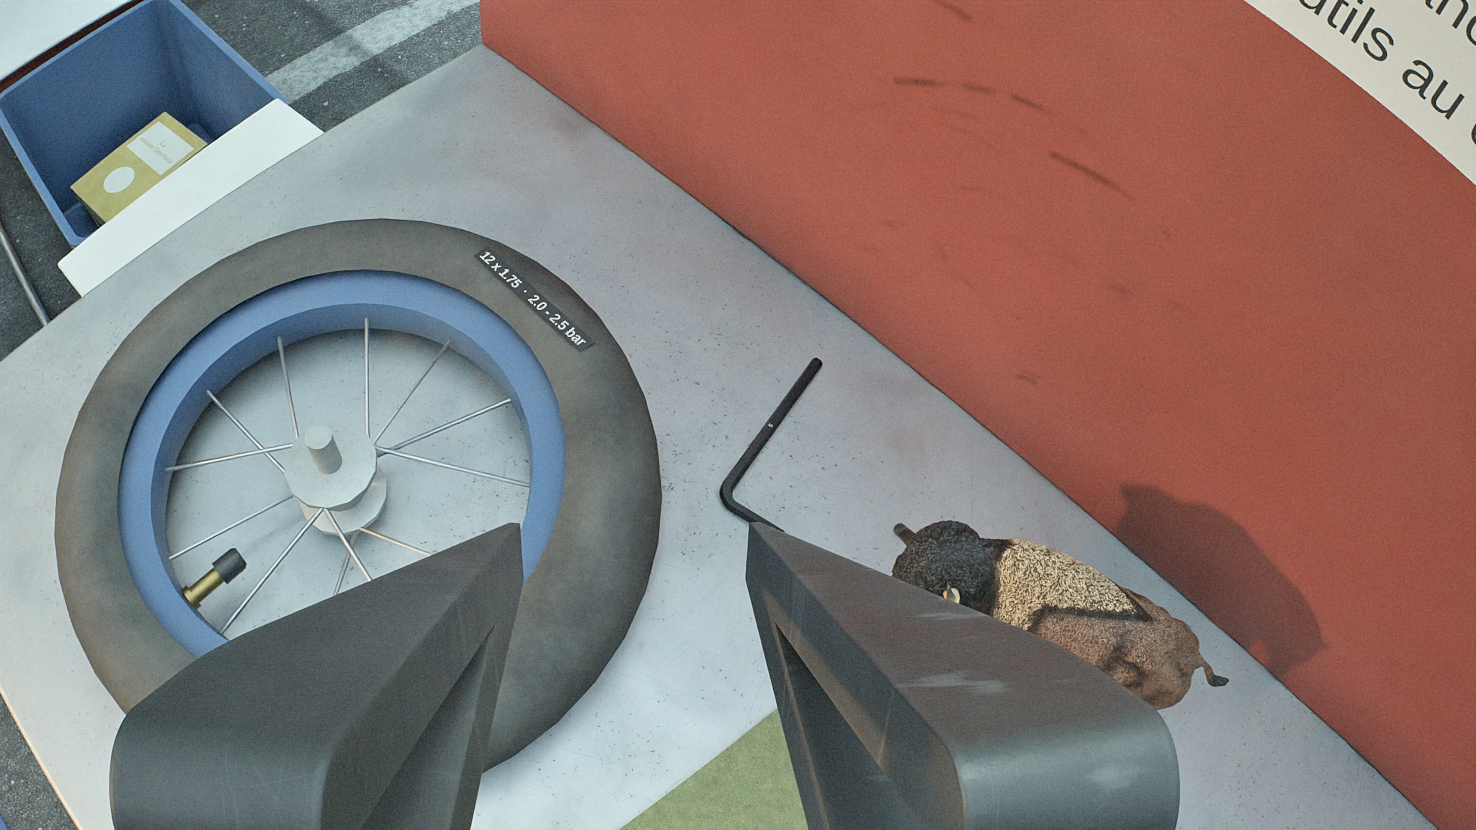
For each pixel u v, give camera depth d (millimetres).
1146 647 357
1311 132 280
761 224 524
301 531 385
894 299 487
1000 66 357
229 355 427
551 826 372
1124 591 363
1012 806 70
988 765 72
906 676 87
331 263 445
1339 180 282
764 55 442
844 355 510
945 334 476
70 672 365
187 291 423
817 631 109
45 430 423
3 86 1055
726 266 530
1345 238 293
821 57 419
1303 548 385
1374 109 257
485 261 451
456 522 434
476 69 591
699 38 464
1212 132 309
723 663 418
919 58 382
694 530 449
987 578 368
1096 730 75
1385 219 276
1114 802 72
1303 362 335
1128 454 434
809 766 115
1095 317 401
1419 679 369
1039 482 486
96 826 333
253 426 443
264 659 82
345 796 70
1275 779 416
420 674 92
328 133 549
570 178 550
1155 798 72
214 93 1218
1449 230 259
